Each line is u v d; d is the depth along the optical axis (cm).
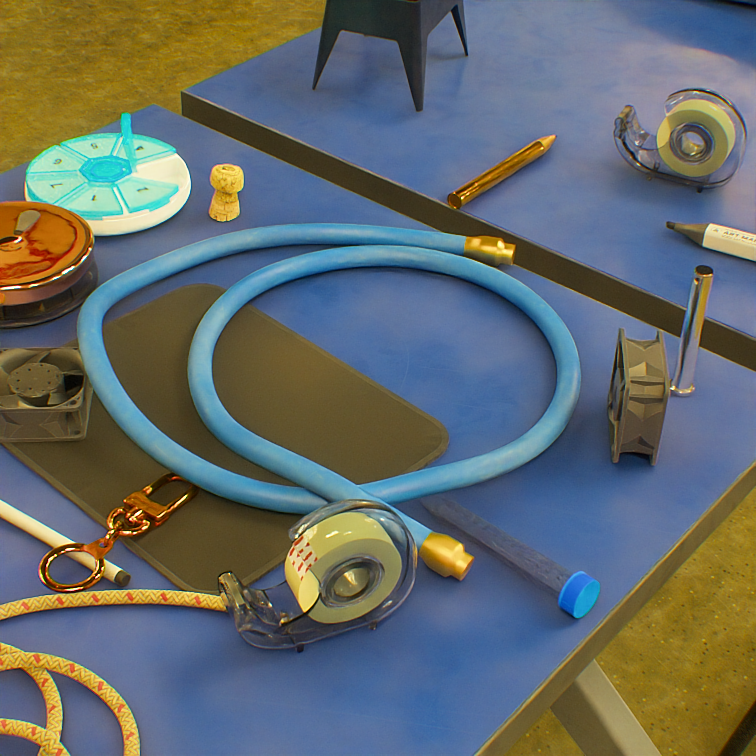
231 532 77.9
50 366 85.3
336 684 70.1
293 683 70.0
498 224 104.8
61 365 87.1
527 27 132.8
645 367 81.6
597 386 89.7
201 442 83.9
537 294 97.7
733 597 179.0
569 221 105.4
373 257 98.8
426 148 113.7
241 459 82.8
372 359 91.3
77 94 283.1
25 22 309.4
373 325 94.2
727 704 165.4
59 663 69.1
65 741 66.9
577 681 135.2
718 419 87.4
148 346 91.2
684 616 176.2
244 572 75.6
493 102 120.4
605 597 75.2
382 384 89.2
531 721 71.1
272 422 85.5
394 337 93.2
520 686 70.3
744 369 91.5
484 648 72.2
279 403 87.0
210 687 69.7
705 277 83.9
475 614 74.0
